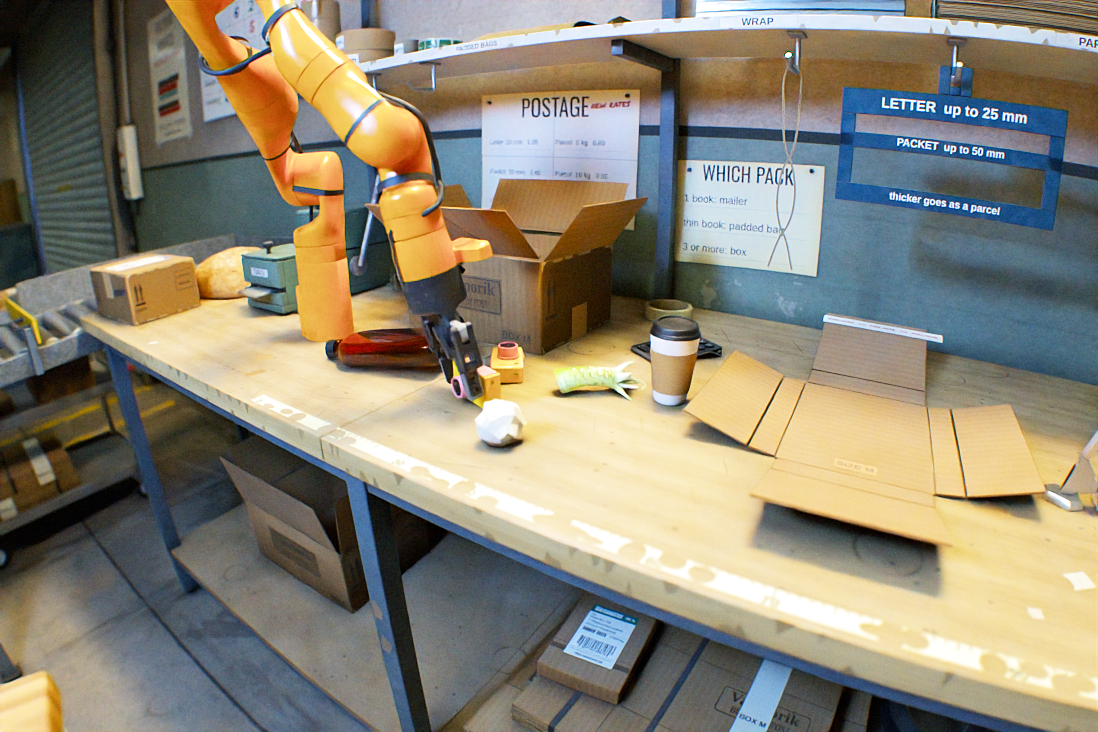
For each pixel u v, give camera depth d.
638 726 0.925
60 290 1.528
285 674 1.333
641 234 1.237
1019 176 0.788
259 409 0.750
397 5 1.393
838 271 1.028
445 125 1.433
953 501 0.518
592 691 0.985
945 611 0.382
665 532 0.505
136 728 1.108
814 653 0.389
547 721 0.942
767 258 1.097
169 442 2.484
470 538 0.643
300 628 1.271
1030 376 0.828
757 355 0.928
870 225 0.967
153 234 2.692
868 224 0.969
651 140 1.154
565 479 0.592
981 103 0.587
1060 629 0.341
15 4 2.722
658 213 1.143
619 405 0.756
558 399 0.776
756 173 1.055
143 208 2.692
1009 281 0.850
